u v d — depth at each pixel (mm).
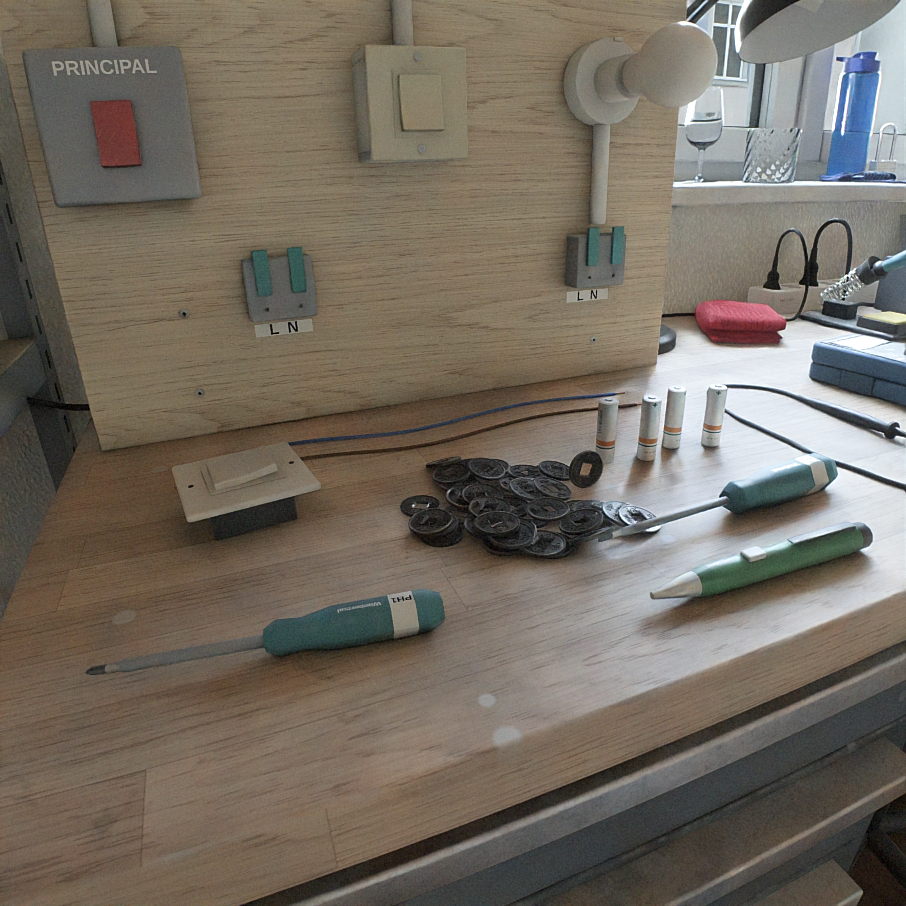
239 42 450
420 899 319
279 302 509
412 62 458
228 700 266
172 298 500
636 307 667
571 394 622
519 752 244
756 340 786
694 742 303
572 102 549
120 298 485
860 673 338
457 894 330
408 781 228
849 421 535
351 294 552
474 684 271
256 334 534
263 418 565
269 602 329
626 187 610
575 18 531
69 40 411
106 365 500
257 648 285
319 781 228
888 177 1109
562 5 523
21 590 342
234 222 495
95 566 363
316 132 492
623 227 593
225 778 229
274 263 496
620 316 664
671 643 290
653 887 370
